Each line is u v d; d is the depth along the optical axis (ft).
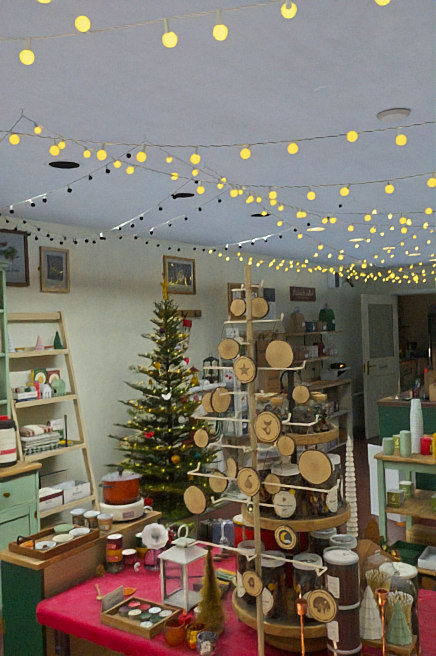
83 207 12.925
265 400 5.837
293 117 7.772
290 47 5.805
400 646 5.028
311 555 5.547
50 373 14.185
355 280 30.280
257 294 22.303
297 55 5.983
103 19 5.159
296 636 5.268
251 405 5.135
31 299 14.074
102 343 15.894
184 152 9.147
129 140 8.473
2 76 6.225
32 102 6.954
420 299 41.903
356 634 4.910
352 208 14.131
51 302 14.551
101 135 8.214
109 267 16.185
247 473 5.066
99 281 15.869
